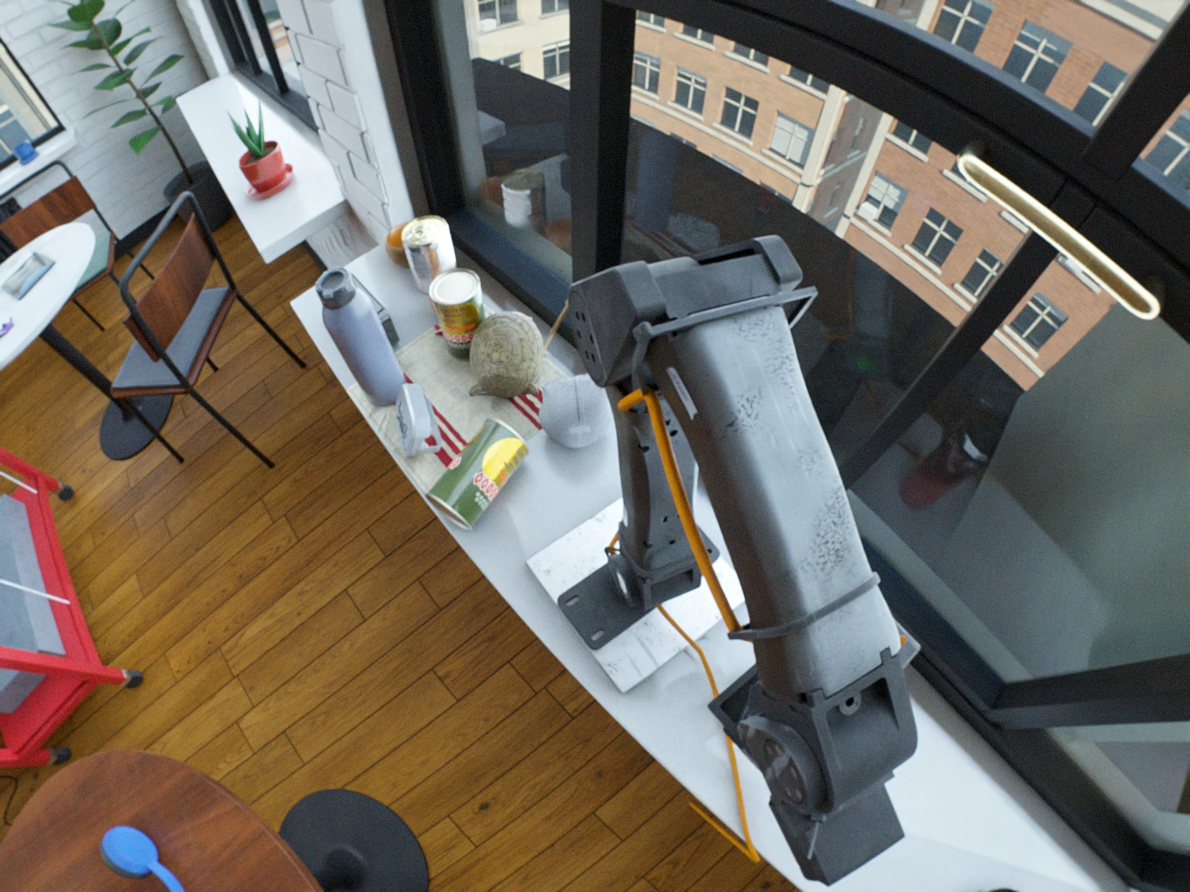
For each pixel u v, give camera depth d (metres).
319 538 1.431
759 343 0.212
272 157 0.939
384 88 0.630
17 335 0.909
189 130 2.042
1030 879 0.376
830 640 0.188
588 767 1.146
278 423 1.623
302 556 1.400
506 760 1.151
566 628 0.575
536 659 1.287
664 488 0.370
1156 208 0.145
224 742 1.101
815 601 0.193
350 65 0.565
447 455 0.679
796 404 0.211
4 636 0.885
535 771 1.138
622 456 0.373
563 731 1.193
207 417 1.634
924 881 0.397
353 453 1.572
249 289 1.959
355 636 1.294
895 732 0.179
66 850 0.403
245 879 0.432
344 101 0.638
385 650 1.281
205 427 1.613
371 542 1.432
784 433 0.208
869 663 0.186
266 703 1.175
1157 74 0.115
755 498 0.202
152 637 1.227
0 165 1.412
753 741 0.230
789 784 0.194
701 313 0.211
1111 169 0.153
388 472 1.542
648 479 0.358
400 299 0.818
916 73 0.206
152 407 1.631
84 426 1.610
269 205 0.986
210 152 1.171
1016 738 0.445
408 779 1.109
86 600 1.257
